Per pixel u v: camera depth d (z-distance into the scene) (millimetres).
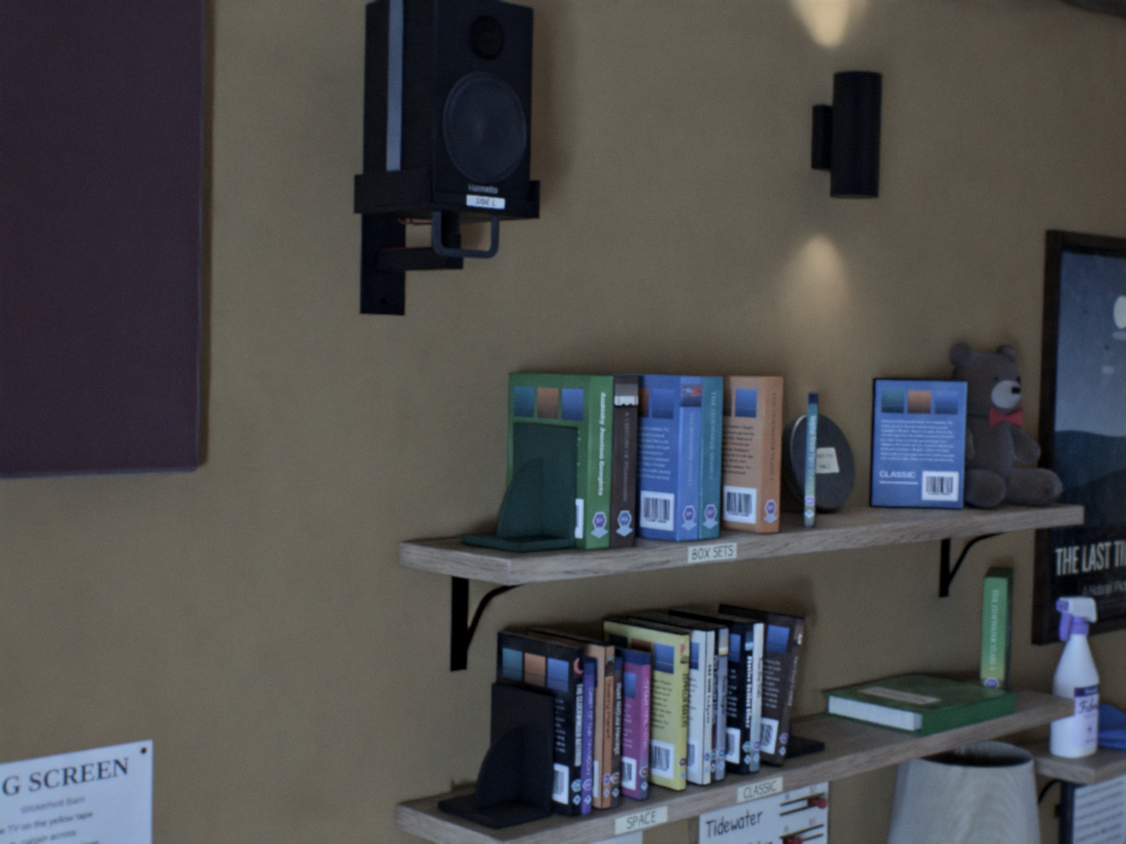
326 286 1776
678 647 1945
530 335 1982
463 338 1911
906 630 2550
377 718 1852
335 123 1773
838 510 2359
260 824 1752
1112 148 2910
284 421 1747
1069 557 2858
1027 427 2762
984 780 2338
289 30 1728
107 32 1541
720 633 1992
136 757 1643
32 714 1568
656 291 2129
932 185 2539
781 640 2103
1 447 1490
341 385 1796
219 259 1684
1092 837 2963
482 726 1961
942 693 2404
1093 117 2860
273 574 1748
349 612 1818
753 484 2033
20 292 1495
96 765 1614
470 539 1835
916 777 2385
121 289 1564
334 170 1775
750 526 2037
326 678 1801
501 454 1960
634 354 2107
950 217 2577
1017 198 2706
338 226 1783
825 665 2414
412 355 1861
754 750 2043
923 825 2366
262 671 1744
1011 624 2598
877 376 2466
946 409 2397
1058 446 2815
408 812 1854
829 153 2325
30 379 1506
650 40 2098
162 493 1652
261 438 1729
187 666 1681
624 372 2096
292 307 1747
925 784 2371
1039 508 2464
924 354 2547
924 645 2586
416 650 1886
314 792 1798
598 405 1824
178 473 1663
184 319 1611
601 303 2062
